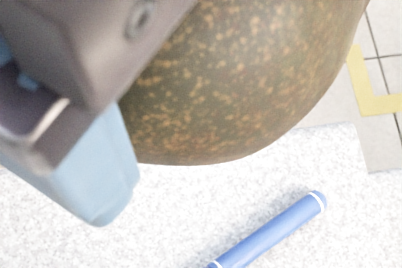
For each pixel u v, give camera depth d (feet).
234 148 0.468
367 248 1.584
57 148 0.271
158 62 0.402
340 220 1.588
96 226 0.416
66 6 0.187
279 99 0.452
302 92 0.467
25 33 0.210
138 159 0.470
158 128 0.432
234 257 1.474
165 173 1.539
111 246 1.479
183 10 0.250
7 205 1.460
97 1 0.195
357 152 1.637
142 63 0.246
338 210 1.593
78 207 0.343
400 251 2.028
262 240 1.494
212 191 1.549
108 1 0.200
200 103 0.424
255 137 0.467
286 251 1.547
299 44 0.434
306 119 4.942
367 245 1.586
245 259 1.480
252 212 1.554
